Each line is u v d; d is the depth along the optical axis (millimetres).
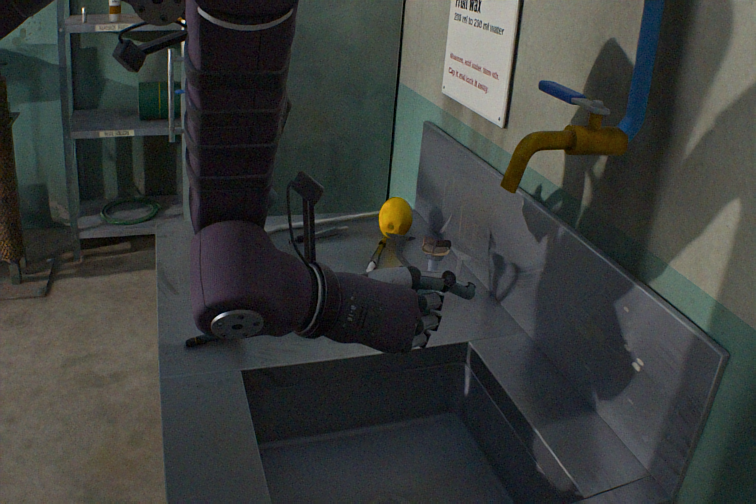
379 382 798
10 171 2301
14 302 2372
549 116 800
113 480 1649
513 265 876
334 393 781
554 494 636
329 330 576
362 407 805
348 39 1230
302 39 1199
